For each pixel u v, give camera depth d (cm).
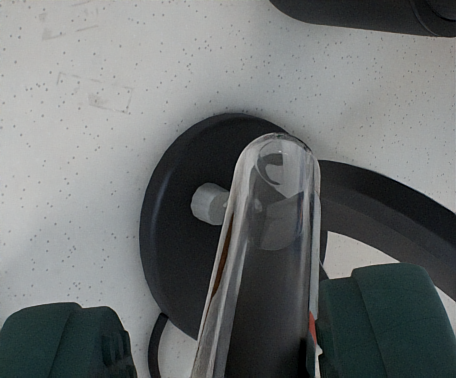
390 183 36.1
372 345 7.1
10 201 43.4
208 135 48.5
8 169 42.8
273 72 52.6
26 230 44.4
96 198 46.8
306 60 54.2
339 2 45.4
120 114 46.3
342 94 57.2
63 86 43.6
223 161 49.3
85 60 44.0
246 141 50.2
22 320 8.2
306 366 9.0
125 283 49.6
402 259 36.5
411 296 7.7
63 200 45.4
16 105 42.2
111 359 8.0
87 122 45.1
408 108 62.1
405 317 7.4
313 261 10.8
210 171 48.8
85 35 43.6
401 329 7.2
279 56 52.6
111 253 48.4
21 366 7.4
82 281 47.6
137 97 46.7
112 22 44.4
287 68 53.3
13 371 7.3
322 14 47.5
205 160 48.6
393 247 36.3
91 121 45.2
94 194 46.6
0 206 43.1
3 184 42.9
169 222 48.1
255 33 50.9
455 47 63.9
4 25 40.6
